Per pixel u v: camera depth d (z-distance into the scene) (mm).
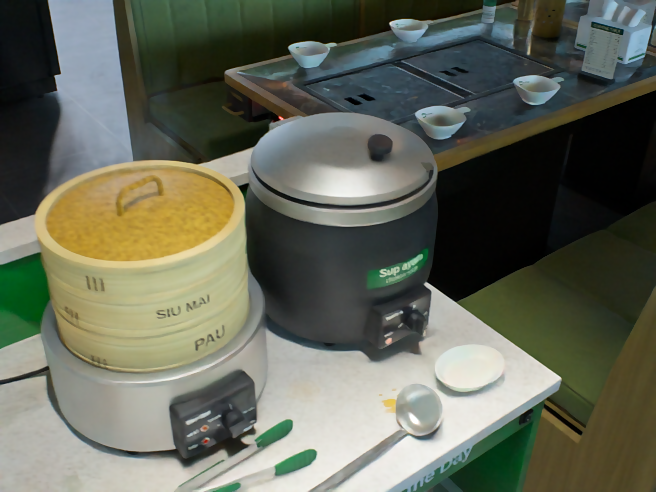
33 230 1118
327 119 1142
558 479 1750
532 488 1838
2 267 1094
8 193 3149
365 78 2278
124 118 3771
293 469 973
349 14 3350
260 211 1081
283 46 3219
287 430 1020
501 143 1968
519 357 1164
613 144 3079
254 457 995
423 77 2294
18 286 1123
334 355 1160
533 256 2807
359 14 3395
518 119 2053
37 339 1177
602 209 3133
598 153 3151
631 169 3048
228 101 2339
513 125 2021
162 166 1042
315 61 2315
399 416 1043
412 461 994
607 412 1559
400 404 1049
